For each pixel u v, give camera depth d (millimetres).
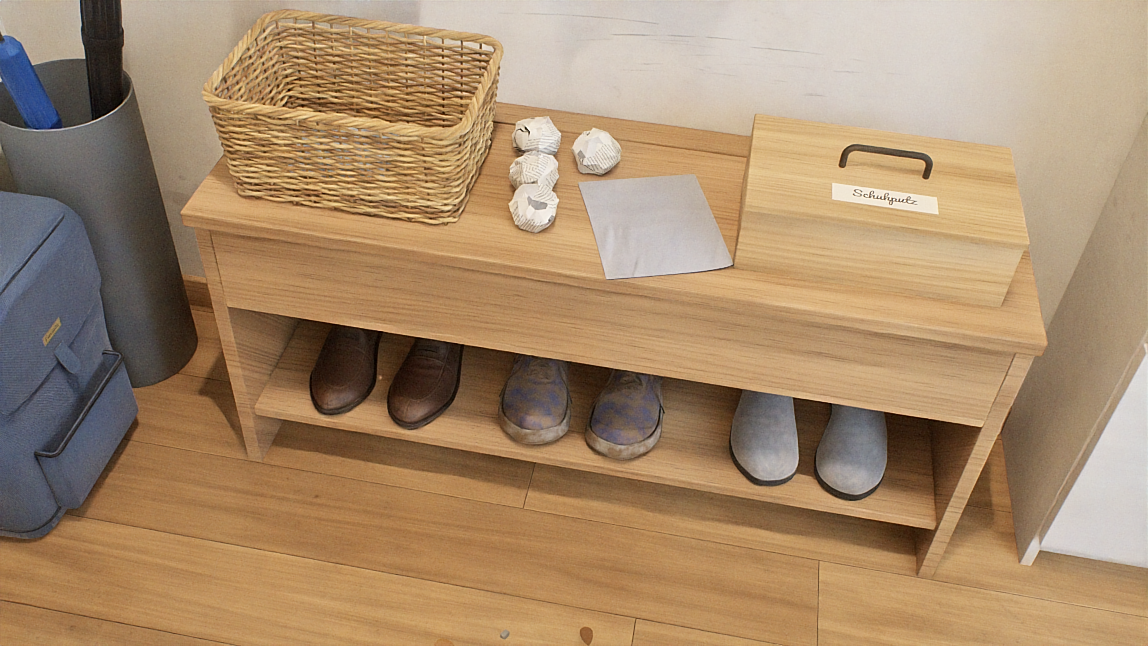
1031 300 1208
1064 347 1464
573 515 1537
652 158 1375
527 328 1309
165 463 1572
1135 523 1387
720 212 1300
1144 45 1256
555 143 1335
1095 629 1441
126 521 1497
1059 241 1449
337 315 1352
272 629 1388
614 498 1562
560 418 1484
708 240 1257
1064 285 1494
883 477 1475
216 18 1453
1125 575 1505
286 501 1533
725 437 1514
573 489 1571
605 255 1230
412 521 1518
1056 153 1366
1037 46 1279
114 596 1412
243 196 1282
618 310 1264
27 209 1374
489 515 1531
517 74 1428
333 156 1205
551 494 1563
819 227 1168
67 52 1533
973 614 1449
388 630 1394
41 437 1391
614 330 1286
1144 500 1358
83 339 1454
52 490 1437
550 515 1536
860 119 1383
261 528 1498
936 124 1369
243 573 1445
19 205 1379
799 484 1460
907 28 1293
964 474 1341
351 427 1508
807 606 1447
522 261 1218
